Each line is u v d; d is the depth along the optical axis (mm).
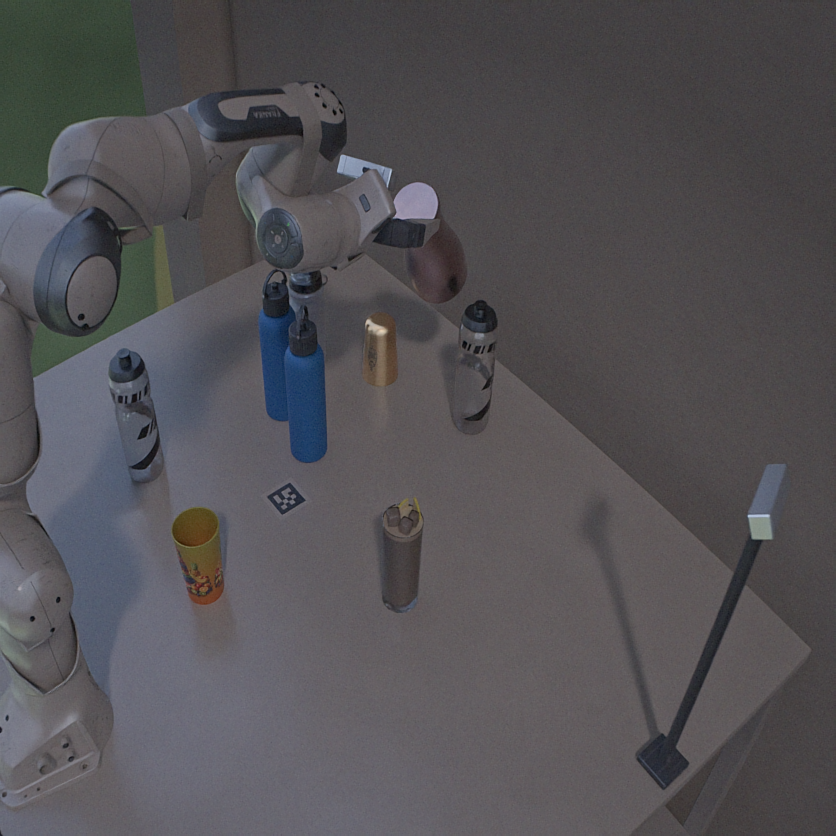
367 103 1911
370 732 1335
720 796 1684
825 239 1138
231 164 2520
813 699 1548
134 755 1330
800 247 1180
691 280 1390
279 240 1080
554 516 1550
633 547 1508
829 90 1022
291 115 1000
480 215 1774
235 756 1323
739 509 1523
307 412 1549
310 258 1095
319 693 1374
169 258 2907
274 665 1405
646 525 1534
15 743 1250
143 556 1536
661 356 1528
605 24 1282
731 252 1294
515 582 1474
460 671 1386
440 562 1502
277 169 1074
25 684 1194
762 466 1434
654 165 1342
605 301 1586
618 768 1287
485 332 1495
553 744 1312
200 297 1941
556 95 1446
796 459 1363
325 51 1945
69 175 850
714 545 1618
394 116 1854
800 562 1447
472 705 1353
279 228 1070
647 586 1462
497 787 1280
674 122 1267
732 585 1001
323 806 1275
